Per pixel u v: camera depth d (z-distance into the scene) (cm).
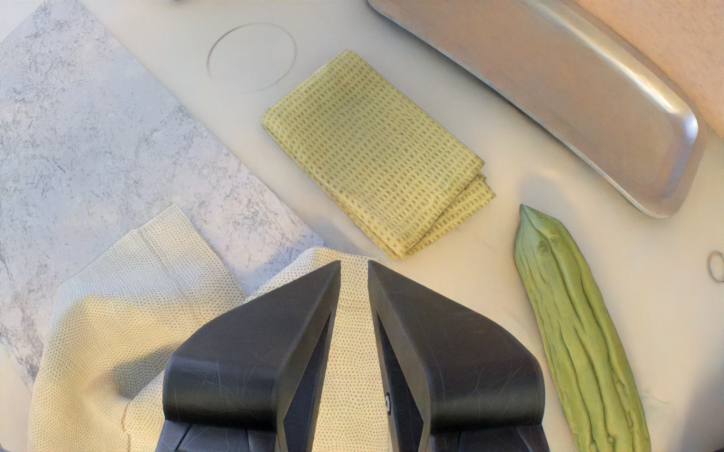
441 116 25.6
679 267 22.8
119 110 25.4
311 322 9.6
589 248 23.2
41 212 23.2
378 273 12.8
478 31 27.4
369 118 24.1
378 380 20.6
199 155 24.4
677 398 20.3
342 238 23.3
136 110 25.4
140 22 28.1
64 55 27.1
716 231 23.6
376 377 20.6
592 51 27.2
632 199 22.5
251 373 7.0
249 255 22.6
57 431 17.4
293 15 28.0
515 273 22.7
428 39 25.5
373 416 20.0
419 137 23.8
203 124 25.3
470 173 23.1
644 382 20.7
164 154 24.4
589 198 24.1
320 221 23.5
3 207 23.3
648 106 26.0
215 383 6.9
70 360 18.3
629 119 25.6
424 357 7.6
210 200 23.5
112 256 22.2
